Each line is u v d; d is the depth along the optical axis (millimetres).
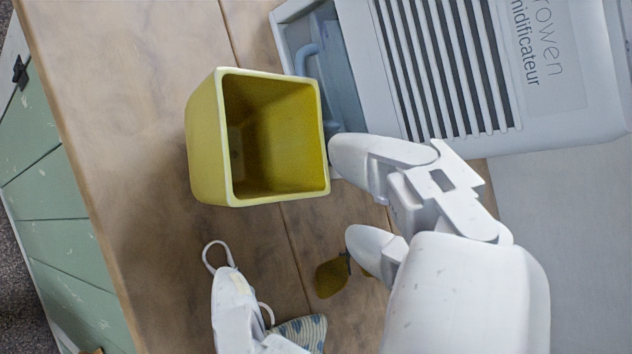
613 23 211
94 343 551
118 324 409
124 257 278
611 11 210
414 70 288
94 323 505
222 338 133
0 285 882
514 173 658
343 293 418
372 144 170
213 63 341
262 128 338
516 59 240
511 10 234
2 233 893
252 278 346
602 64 213
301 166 310
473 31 252
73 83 268
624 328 608
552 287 667
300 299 379
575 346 668
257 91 292
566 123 231
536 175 635
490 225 115
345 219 431
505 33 240
